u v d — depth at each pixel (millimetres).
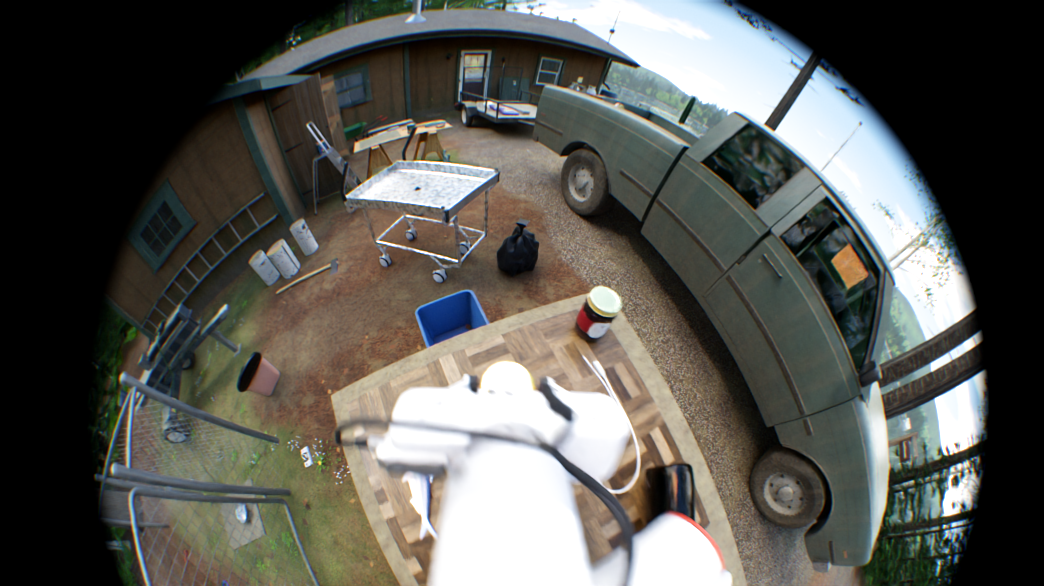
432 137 1748
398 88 2074
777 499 1487
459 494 120
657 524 194
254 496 1084
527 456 137
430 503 464
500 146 2786
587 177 1895
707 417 1871
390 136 1576
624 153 1345
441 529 113
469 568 85
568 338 614
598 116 1234
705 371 2002
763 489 1595
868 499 614
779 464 1383
